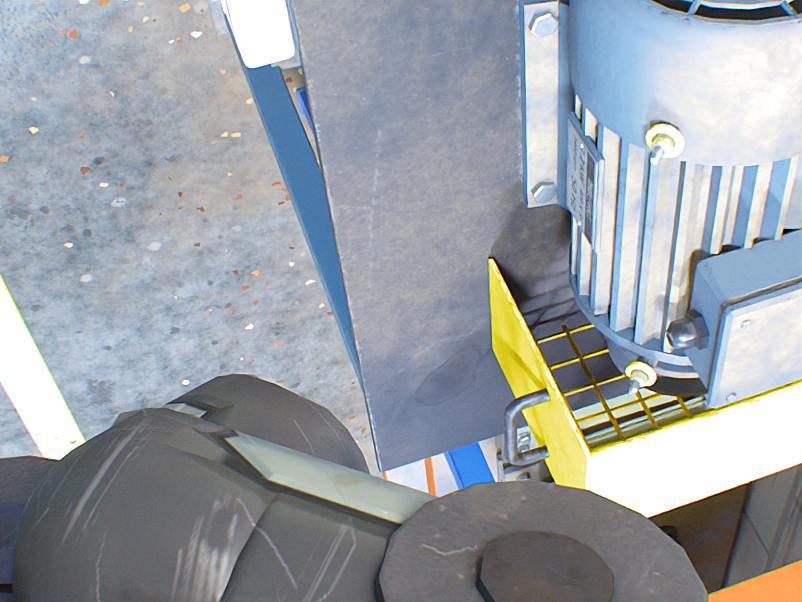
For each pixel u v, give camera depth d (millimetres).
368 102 824
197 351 2094
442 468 1557
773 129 675
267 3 758
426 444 1152
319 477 65
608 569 59
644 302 816
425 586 58
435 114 850
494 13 800
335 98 812
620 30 664
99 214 1802
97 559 61
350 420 2380
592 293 858
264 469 65
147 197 1807
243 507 62
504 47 825
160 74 1653
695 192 728
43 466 79
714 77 648
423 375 1070
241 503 62
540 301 1044
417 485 2341
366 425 2408
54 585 62
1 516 73
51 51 1571
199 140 1759
